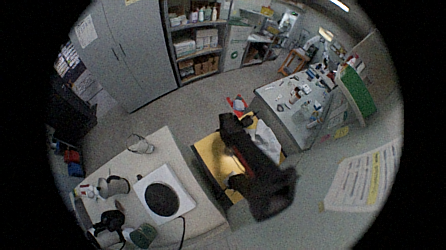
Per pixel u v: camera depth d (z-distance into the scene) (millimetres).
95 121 1045
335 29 1240
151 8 403
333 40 1634
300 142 554
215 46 1425
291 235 120
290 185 141
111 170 316
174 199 297
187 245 216
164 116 1430
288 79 814
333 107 626
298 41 2998
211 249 177
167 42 1155
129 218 231
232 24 1077
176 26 776
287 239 114
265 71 2260
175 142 472
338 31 1186
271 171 163
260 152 220
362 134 159
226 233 253
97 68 444
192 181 397
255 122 680
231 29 1147
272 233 165
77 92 1155
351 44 1027
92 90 1350
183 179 394
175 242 236
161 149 432
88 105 1109
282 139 662
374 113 117
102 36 261
